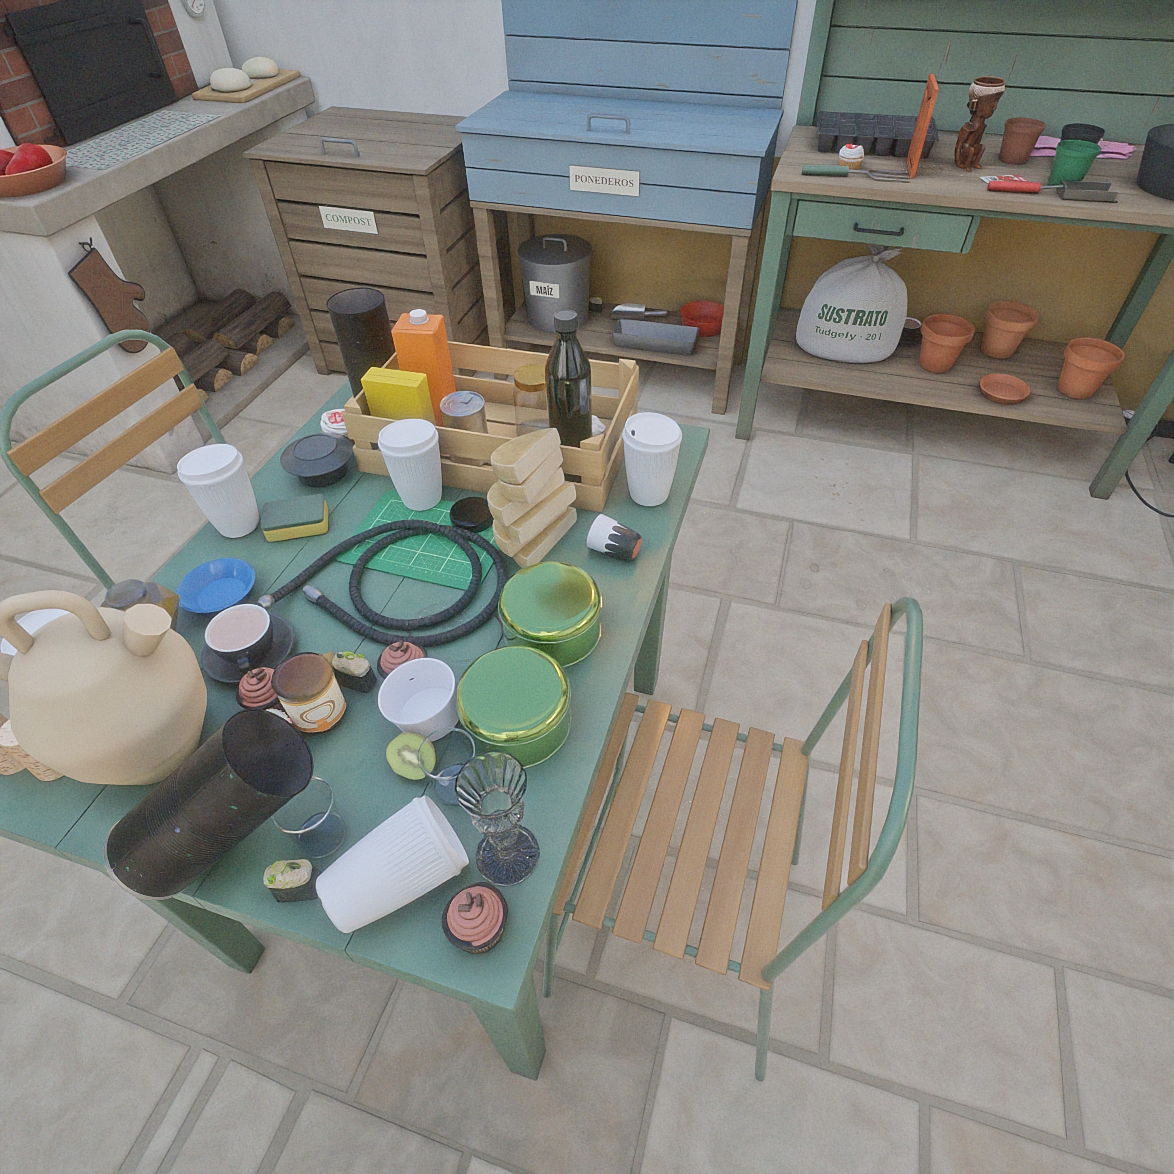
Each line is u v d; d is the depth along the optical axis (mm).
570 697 891
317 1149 1239
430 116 2582
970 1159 1217
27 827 848
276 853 823
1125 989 1387
